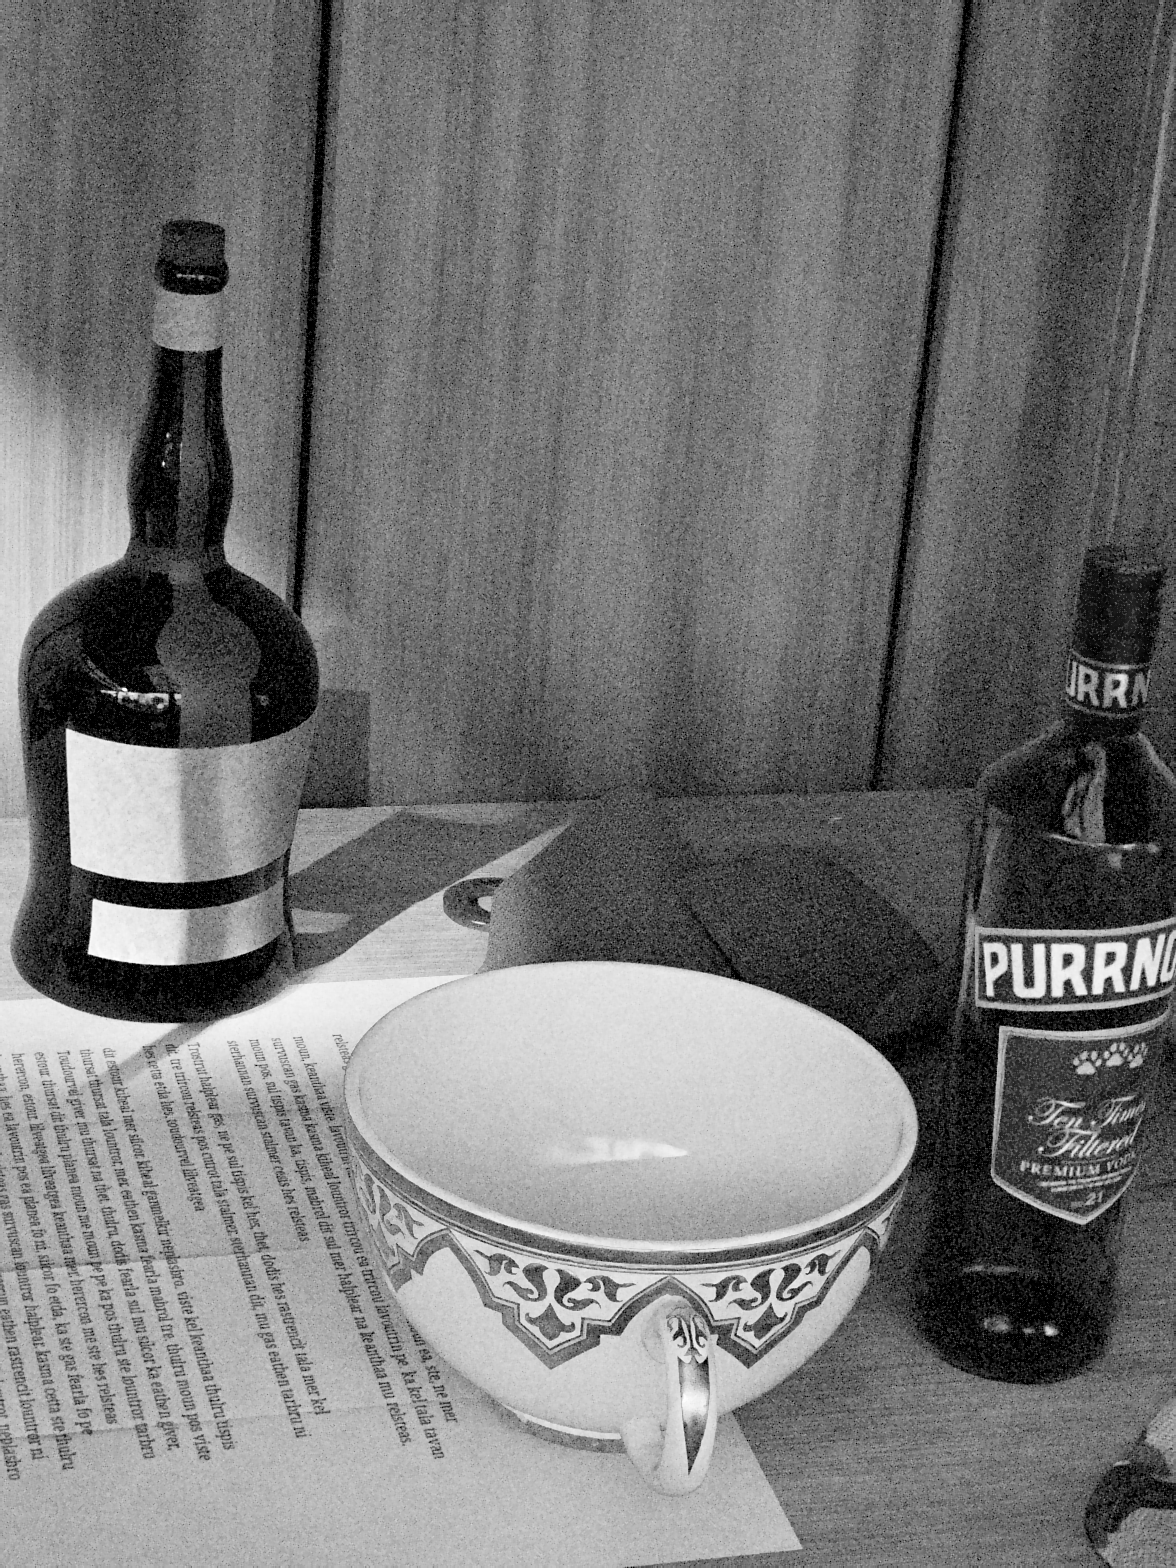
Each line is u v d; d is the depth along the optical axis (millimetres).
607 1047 683
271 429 832
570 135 819
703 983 677
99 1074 747
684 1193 682
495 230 825
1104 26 839
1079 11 836
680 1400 575
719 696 888
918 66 832
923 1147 732
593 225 830
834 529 876
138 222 805
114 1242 689
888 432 869
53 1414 637
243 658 742
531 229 827
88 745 741
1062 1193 652
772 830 879
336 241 817
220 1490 621
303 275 819
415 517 850
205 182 804
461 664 868
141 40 788
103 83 790
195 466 737
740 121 827
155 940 759
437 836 862
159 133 797
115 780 742
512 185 821
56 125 791
